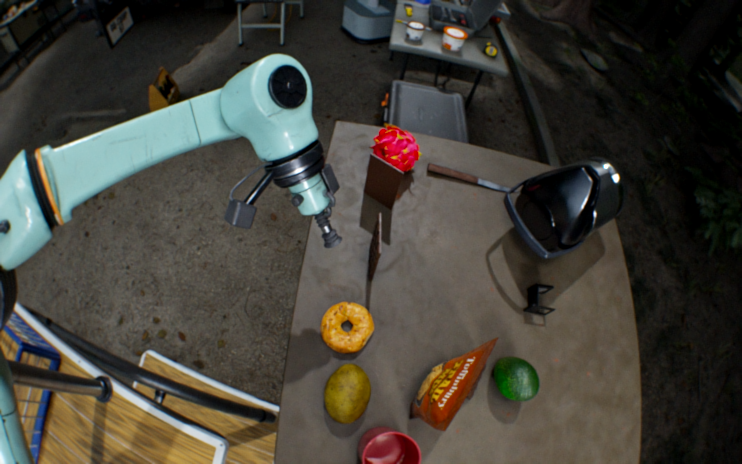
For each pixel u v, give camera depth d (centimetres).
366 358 53.3
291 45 244.5
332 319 53.0
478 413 51.2
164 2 138.3
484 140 218.9
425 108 136.2
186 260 148.9
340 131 74.9
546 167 81.5
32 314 42.6
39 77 201.8
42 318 47.7
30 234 15.3
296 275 155.9
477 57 140.1
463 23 149.9
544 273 66.1
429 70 250.8
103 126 179.4
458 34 132.1
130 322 128.1
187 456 37.9
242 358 133.4
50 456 28.5
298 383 49.5
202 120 29.6
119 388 39.9
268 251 159.0
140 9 142.4
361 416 48.6
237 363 132.2
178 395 78.3
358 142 74.1
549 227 56.4
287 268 156.8
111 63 216.9
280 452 43.6
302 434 45.7
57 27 263.6
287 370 50.2
